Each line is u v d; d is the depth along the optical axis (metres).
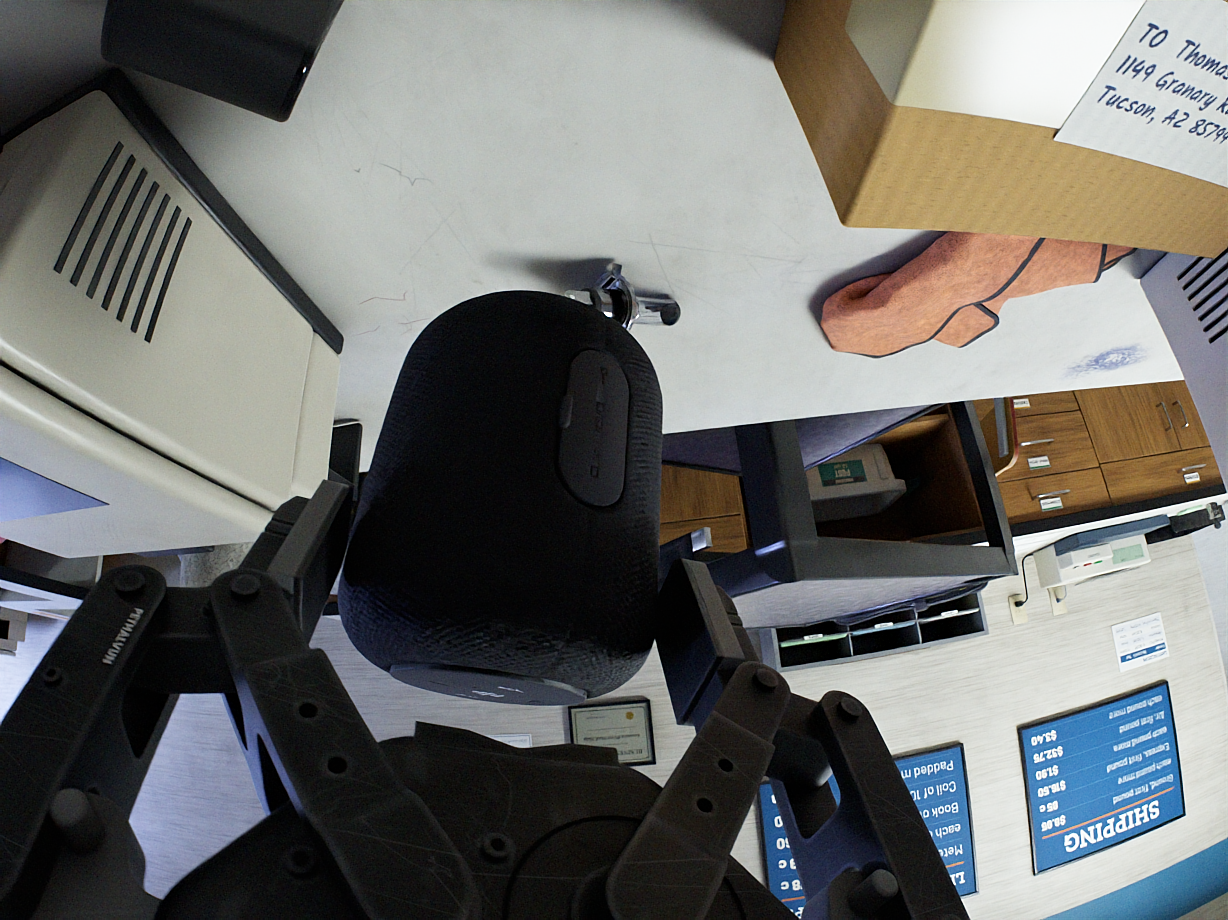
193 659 0.078
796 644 1.795
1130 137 0.131
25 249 0.124
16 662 2.261
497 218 0.286
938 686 1.974
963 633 1.891
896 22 0.117
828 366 0.468
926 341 0.417
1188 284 0.326
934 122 0.135
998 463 1.250
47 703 0.051
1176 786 1.678
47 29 0.129
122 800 0.060
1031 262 0.317
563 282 0.342
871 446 1.893
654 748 1.980
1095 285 0.367
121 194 0.164
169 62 0.116
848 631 1.789
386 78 0.199
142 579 0.073
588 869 0.065
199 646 0.077
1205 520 1.729
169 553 0.283
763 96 0.228
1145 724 1.793
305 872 0.051
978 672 1.973
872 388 0.513
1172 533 1.970
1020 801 1.780
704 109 0.234
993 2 0.099
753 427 0.698
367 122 0.217
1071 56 0.109
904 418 1.223
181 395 0.202
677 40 0.200
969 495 1.677
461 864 0.053
